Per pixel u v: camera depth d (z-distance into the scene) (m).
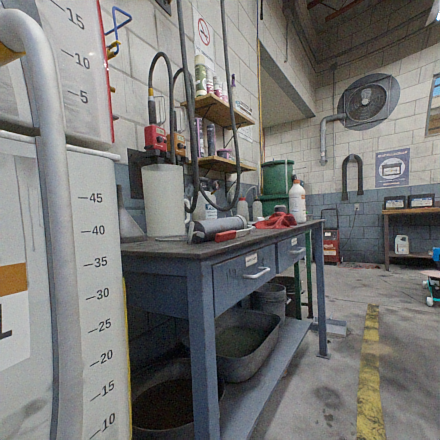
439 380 1.648
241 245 0.719
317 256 1.797
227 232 0.758
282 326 1.787
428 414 1.413
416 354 1.866
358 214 4.705
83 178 0.459
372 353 1.857
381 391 1.511
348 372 1.656
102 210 0.488
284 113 4.721
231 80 1.970
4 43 0.315
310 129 5.015
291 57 3.632
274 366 1.347
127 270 0.724
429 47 4.206
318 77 4.895
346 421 1.313
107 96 0.516
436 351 1.923
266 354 1.406
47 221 0.408
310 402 1.419
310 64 4.580
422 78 4.224
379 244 4.576
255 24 2.604
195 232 0.729
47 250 0.407
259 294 1.765
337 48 4.729
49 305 0.411
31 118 0.397
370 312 2.540
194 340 0.610
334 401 1.426
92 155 0.475
